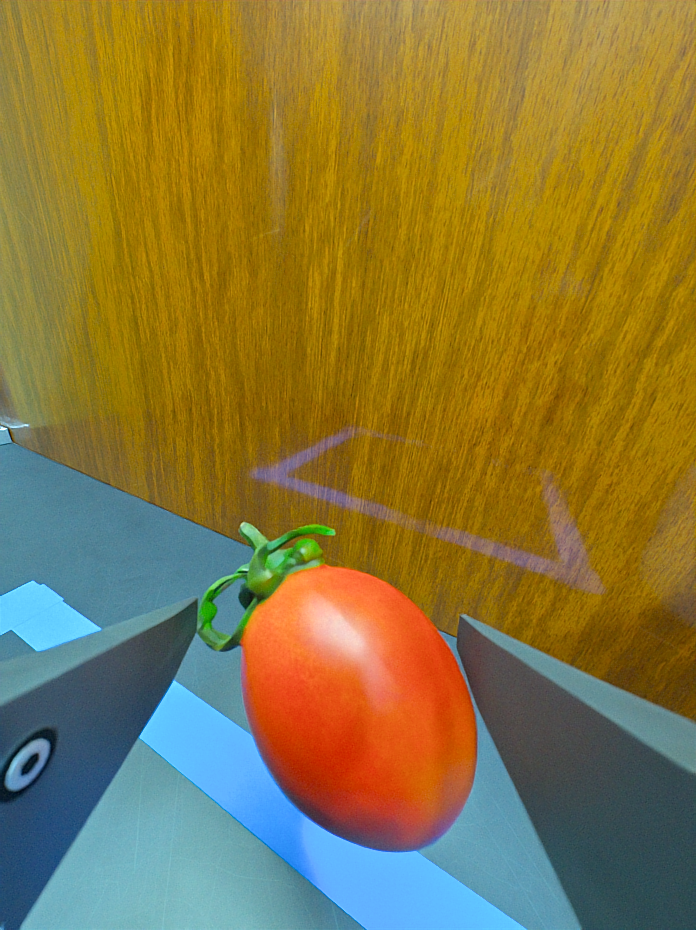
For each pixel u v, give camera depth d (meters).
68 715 0.053
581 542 0.221
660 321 0.169
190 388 0.336
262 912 0.148
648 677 0.232
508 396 0.211
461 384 0.221
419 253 0.207
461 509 0.251
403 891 0.157
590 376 0.189
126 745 0.067
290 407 0.289
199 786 0.184
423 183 0.194
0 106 0.321
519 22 0.156
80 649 0.059
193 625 0.092
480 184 0.182
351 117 0.198
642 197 0.158
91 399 0.422
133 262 0.313
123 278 0.326
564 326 0.187
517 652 0.071
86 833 0.164
